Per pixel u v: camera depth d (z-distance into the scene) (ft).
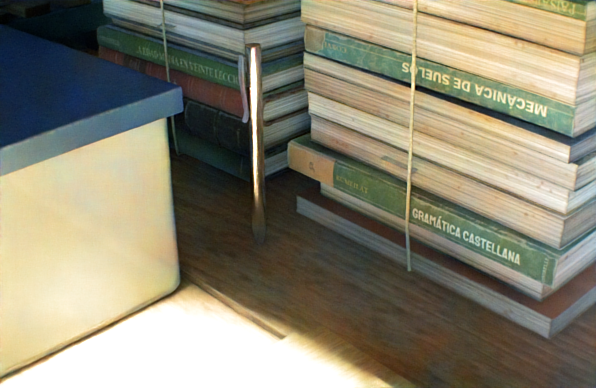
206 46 2.144
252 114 1.746
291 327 1.609
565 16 1.293
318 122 1.908
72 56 1.731
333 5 1.732
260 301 1.691
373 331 1.592
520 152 1.478
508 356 1.507
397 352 1.531
